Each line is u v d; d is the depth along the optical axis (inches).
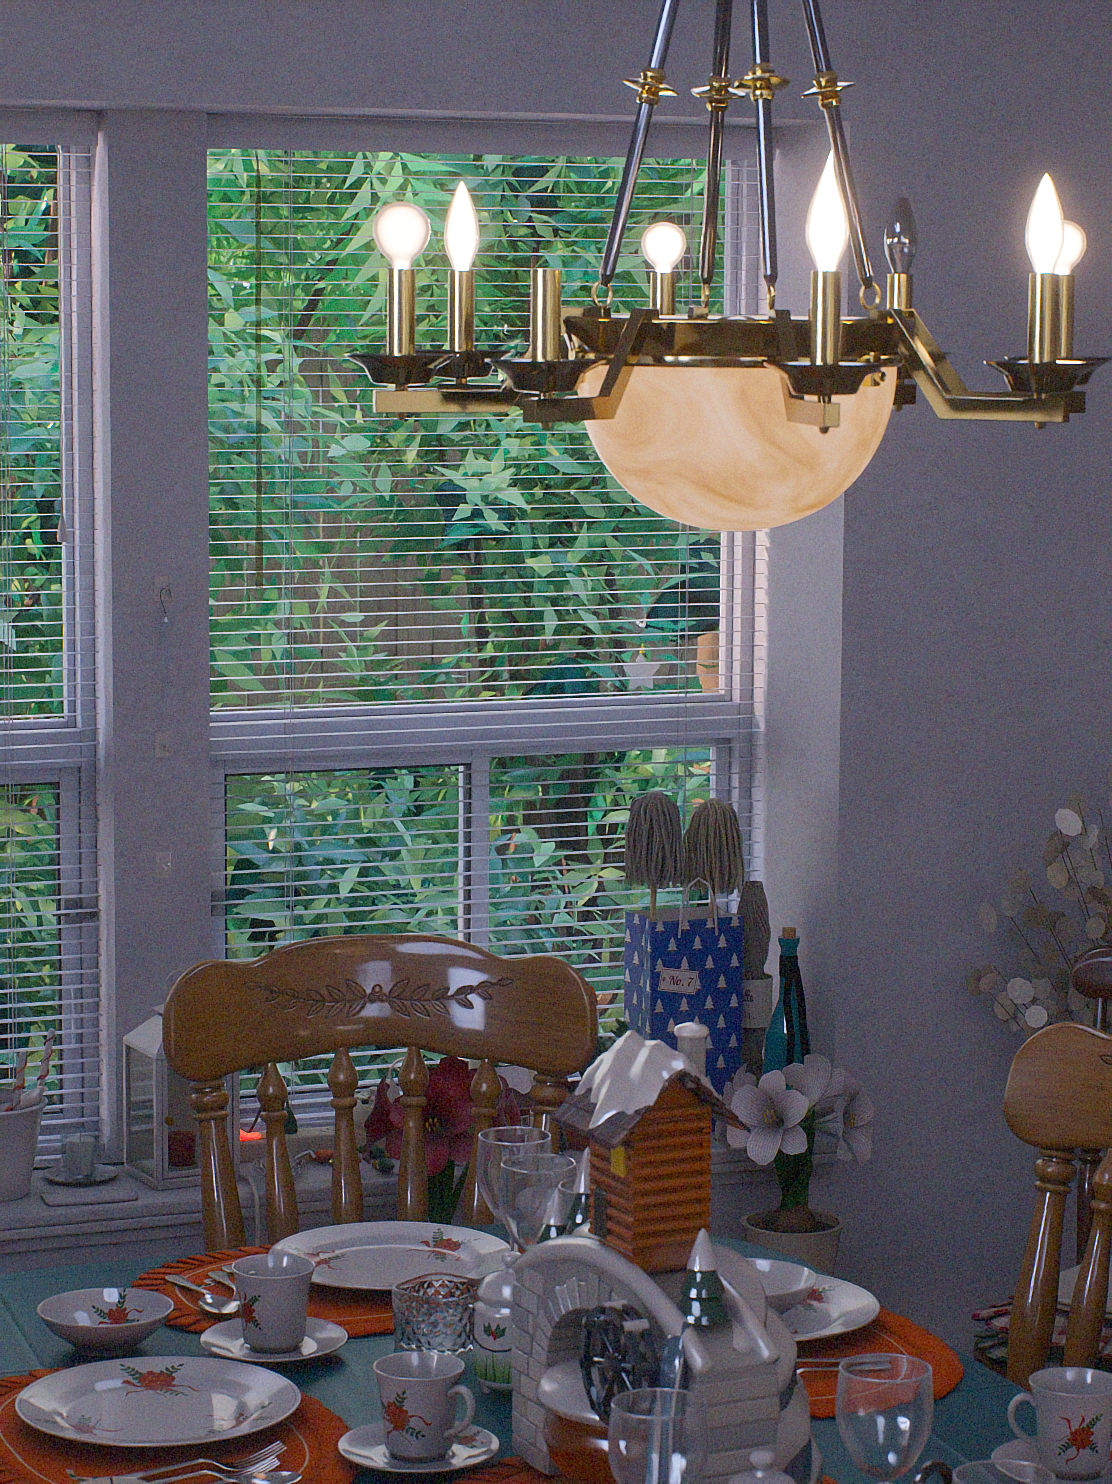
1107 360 126.12
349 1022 177.78
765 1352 117.41
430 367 121.90
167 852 196.57
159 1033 192.22
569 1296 124.29
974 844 206.47
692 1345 116.78
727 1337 118.09
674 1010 204.13
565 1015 175.97
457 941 178.36
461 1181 190.22
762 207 120.03
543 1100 176.26
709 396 119.67
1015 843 207.48
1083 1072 161.12
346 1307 148.50
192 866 197.34
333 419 198.95
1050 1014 201.24
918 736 204.24
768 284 119.83
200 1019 174.32
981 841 206.62
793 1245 196.70
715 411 119.78
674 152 204.16
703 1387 116.45
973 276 202.03
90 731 198.09
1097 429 206.22
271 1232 175.32
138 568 194.15
